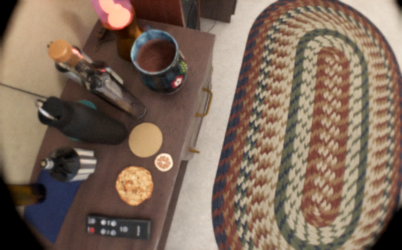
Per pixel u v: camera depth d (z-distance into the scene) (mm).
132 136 531
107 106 560
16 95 473
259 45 1254
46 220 462
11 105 461
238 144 1074
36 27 484
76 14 624
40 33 505
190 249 929
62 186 491
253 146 1071
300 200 990
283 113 1124
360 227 936
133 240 460
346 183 1008
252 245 928
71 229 463
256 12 1335
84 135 358
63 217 467
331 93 1158
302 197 993
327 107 1136
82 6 640
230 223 962
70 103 323
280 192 1005
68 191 488
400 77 1196
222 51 1245
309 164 1041
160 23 641
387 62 1228
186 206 990
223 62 1223
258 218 968
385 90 1167
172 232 953
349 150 1060
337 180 1014
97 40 613
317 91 1162
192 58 603
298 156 1054
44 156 517
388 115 1118
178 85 490
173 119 549
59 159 367
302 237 934
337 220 954
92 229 444
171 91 498
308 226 950
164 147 527
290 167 1041
